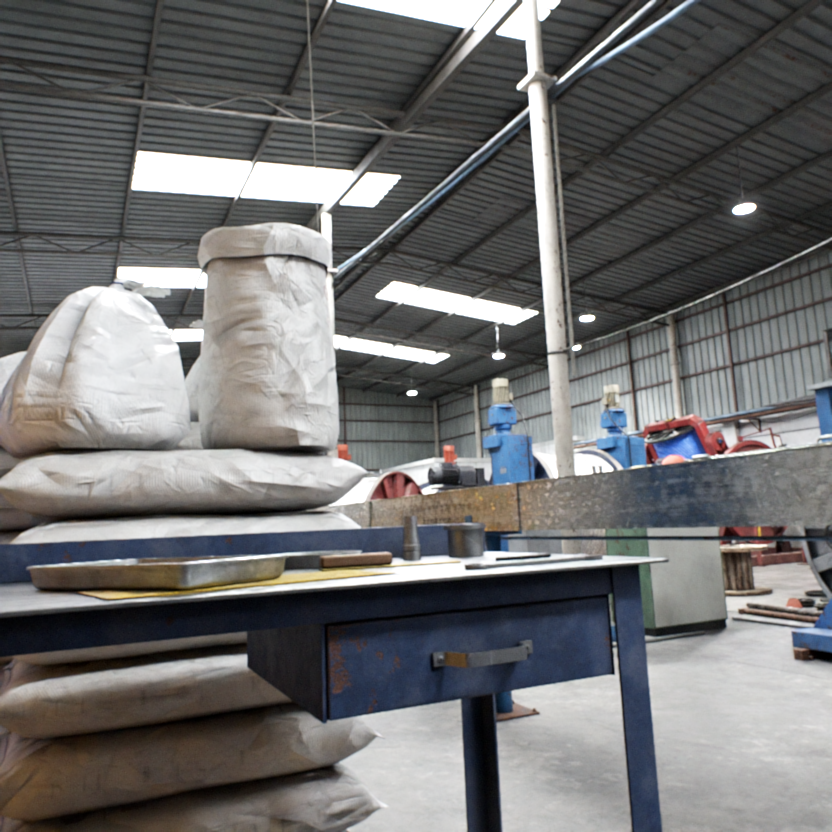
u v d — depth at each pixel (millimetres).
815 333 13656
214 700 1377
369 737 1478
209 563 790
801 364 13917
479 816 1370
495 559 1120
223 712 1438
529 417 22129
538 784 2470
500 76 8687
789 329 14189
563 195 11819
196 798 1380
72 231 11574
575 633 978
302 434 1533
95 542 1165
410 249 14120
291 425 1528
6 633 693
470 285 15937
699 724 3083
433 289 16224
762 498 1991
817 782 2380
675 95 9180
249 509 1516
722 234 12943
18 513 2194
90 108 8291
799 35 8019
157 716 1340
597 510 2618
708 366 15955
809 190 11311
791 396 14113
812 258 13781
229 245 1606
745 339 15105
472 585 918
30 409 1346
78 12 6750
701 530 5628
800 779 2413
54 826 1279
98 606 699
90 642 723
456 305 17160
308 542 1316
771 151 10287
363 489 9082
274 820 1381
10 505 2175
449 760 2758
